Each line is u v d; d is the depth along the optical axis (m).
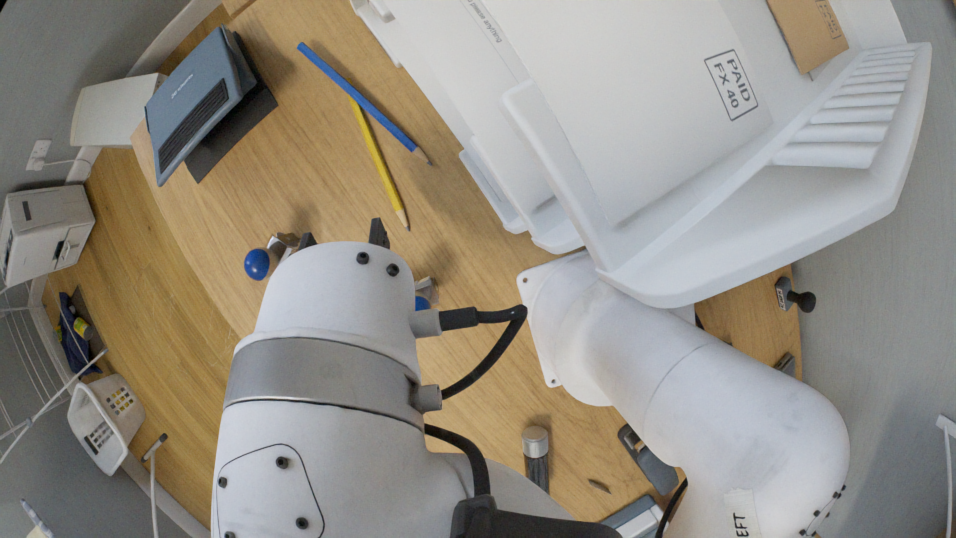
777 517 0.081
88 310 0.810
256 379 0.084
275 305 0.119
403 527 0.075
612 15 0.099
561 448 0.384
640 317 0.224
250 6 0.218
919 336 0.184
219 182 0.258
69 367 0.810
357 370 0.097
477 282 0.321
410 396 0.114
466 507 0.081
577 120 0.107
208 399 1.025
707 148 0.116
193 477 1.088
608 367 0.221
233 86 0.185
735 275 0.081
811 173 0.083
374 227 0.161
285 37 0.237
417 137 0.283
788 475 0.084
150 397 0.972
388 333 0.119
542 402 0.363
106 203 0.767
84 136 0.429
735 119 0.115
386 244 0.172
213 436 1.061
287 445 0.073
